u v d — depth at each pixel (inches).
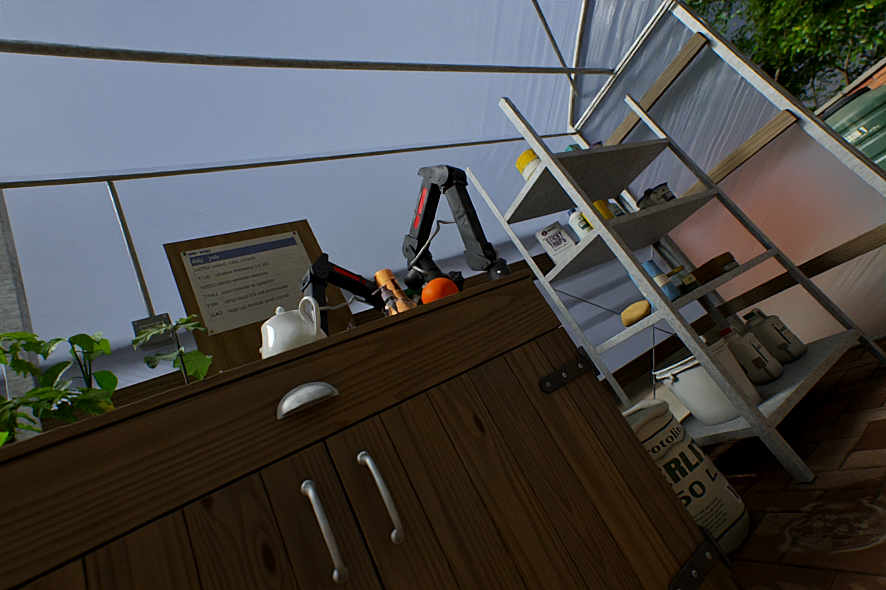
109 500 19.99
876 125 131.44
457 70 71.69
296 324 31.71
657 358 72.85
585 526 27.39
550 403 31.50
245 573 20.25
